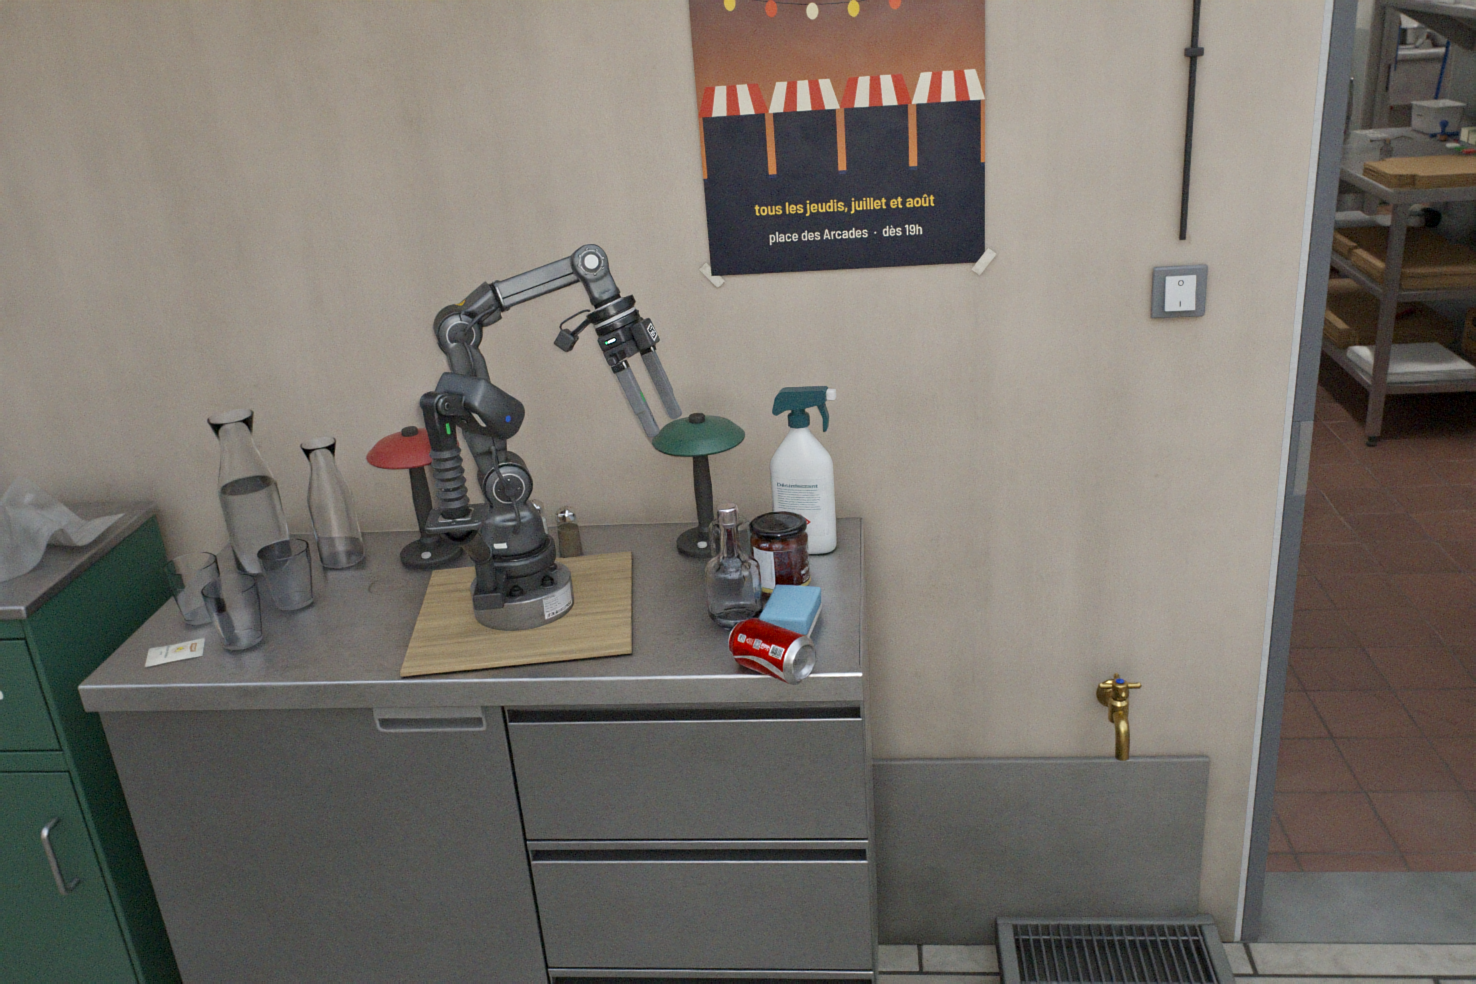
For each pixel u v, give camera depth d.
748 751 1.794
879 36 1.860
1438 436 4.626
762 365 2.073
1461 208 5.274
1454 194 4.203
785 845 1.852
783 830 1.841
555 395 2.125
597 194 1.988
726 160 1.947
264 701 1.805
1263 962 2.388
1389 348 4.433
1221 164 1.891
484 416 1.389
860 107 1.901
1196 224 1.927
